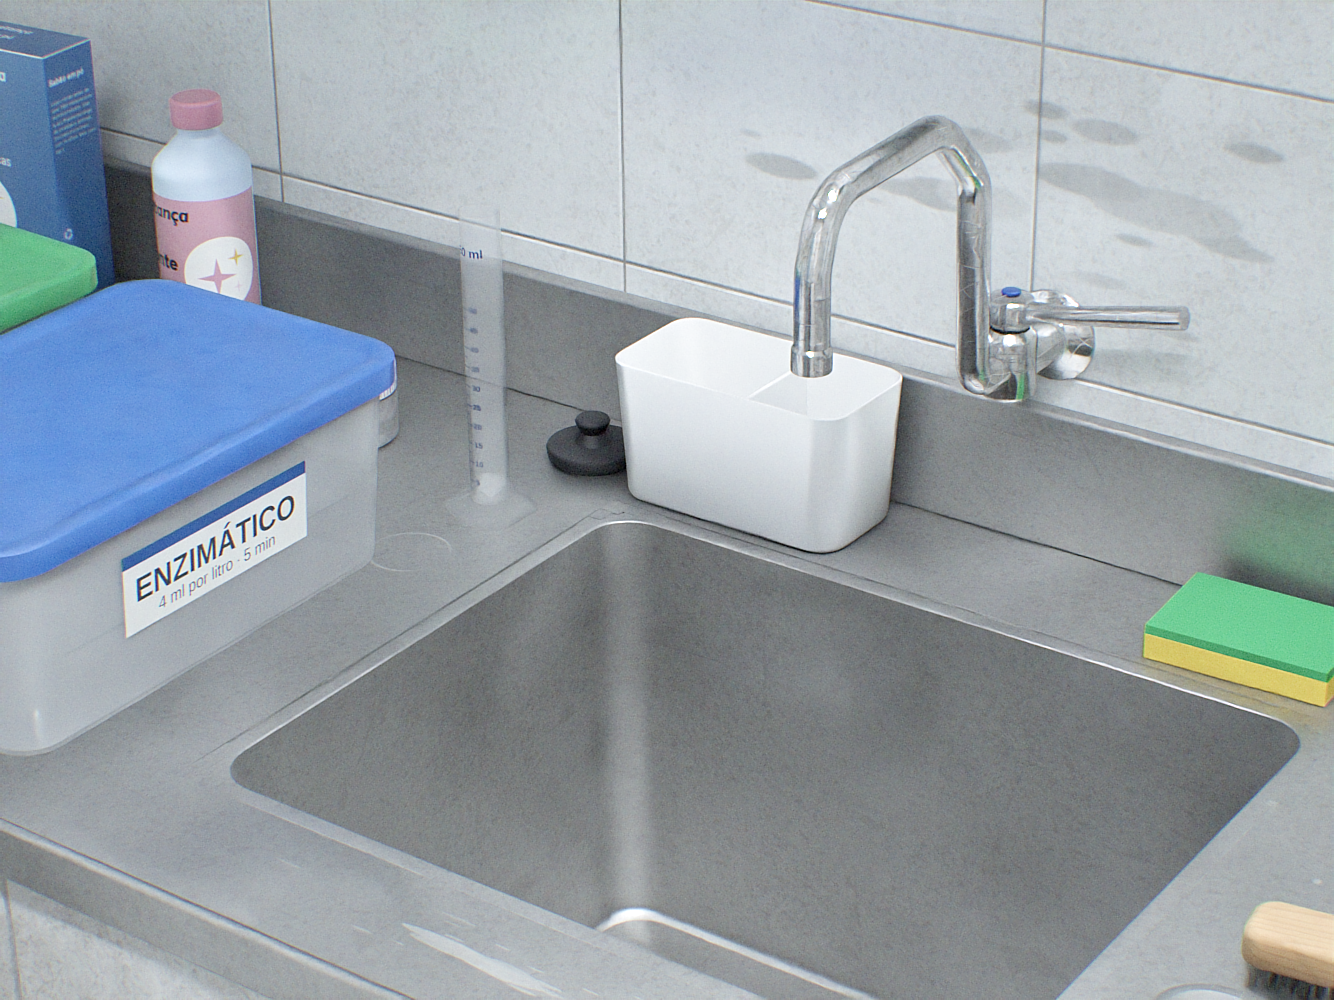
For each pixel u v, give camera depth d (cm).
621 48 189.2
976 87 174.7
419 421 199.9
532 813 187.4
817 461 178.6
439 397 203.4
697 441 183.5
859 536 183.9
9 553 154.0
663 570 187.0
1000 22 172.1
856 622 179.3
